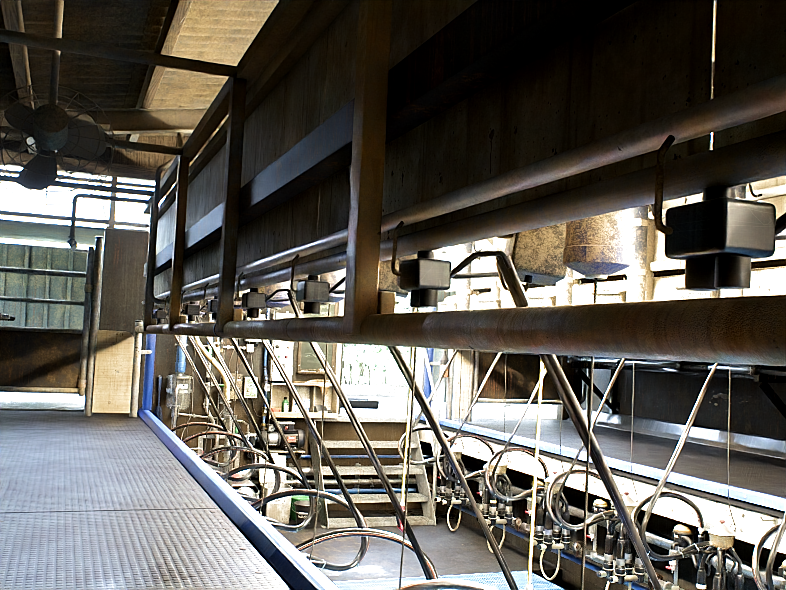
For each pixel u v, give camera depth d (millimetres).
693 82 982
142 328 6204
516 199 1355
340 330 1783
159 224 6711
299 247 2290
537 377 8145
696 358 805
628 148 963
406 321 1451
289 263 2713
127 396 6797
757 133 884
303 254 2279
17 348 6557
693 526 4939
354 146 1719
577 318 968
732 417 6763
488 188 1273
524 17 1202
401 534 7029
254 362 7667
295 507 7129
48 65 5323
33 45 2913
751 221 836
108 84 5865
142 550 2680
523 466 6274
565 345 996
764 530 4125
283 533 6860
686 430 4201
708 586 4797
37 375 6601
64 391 6649
